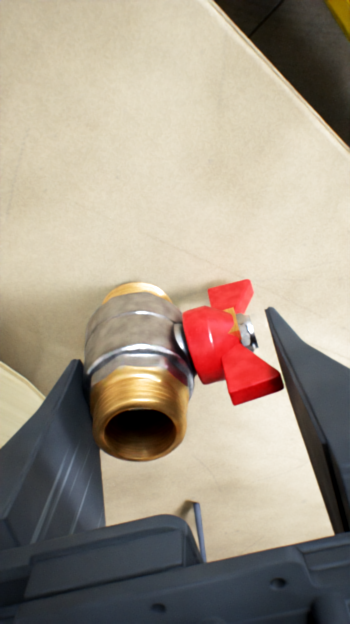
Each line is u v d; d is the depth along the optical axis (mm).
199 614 95
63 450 156
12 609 108
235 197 189
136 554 103
